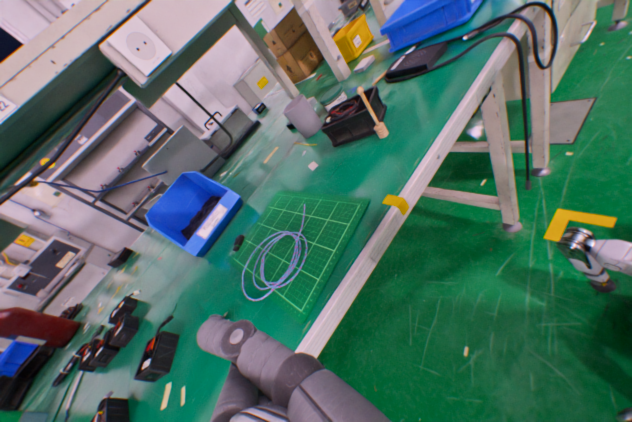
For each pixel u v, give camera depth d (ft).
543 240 2.768
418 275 3.422
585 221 2.637
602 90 3.381
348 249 1.118
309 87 3.447
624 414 1.382
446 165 4.297
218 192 2.520
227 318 1.374
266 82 10.578
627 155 2.759
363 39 2.831
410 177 1.156
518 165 3.482
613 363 1.982
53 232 8.838
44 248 8.293
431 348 2.812
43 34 1.365
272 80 10.711
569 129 3.335
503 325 2.543
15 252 8.400
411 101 1.546
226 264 1.774
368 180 1.333
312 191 1.638
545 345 2.274
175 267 2.415
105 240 9.780
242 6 10.641
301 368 0.233
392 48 2.206
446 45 1.640
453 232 3.482
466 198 3.090
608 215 2.550
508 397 2.223
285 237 1.486
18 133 1.892
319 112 2.522
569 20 2.342
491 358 2.448
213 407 1.053
